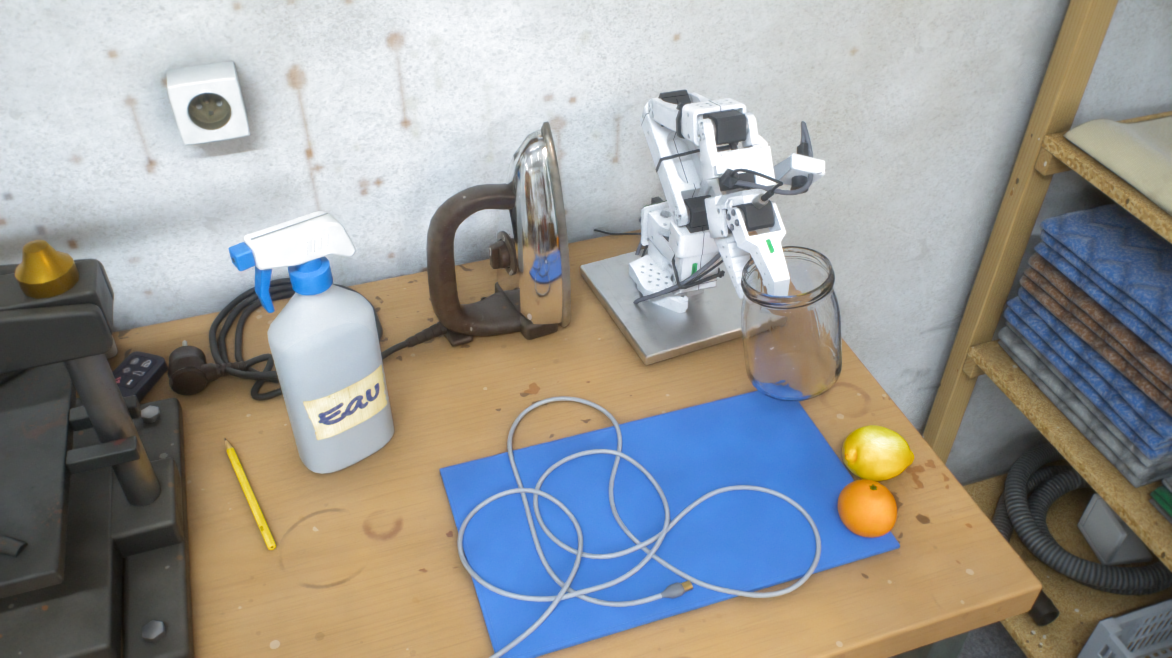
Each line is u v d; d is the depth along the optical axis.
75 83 0.932
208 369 1.003
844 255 1.424
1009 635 1.764
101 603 0.771
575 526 0.879
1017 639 1.610
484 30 1.030
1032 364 1.487
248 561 0.860
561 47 1.071
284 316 0.837
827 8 1.150
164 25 0.925
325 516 0.897
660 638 0.805
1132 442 1.324
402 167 1.101
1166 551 1.272
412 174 1.110
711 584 0.839
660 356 1.048
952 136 1.344
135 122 0.973
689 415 0.989
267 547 0.872
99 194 1.008
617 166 1.195
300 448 0.922
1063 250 1.374
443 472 0.931
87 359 0.735
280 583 0.843
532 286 1.033
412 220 1.149
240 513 0.900
